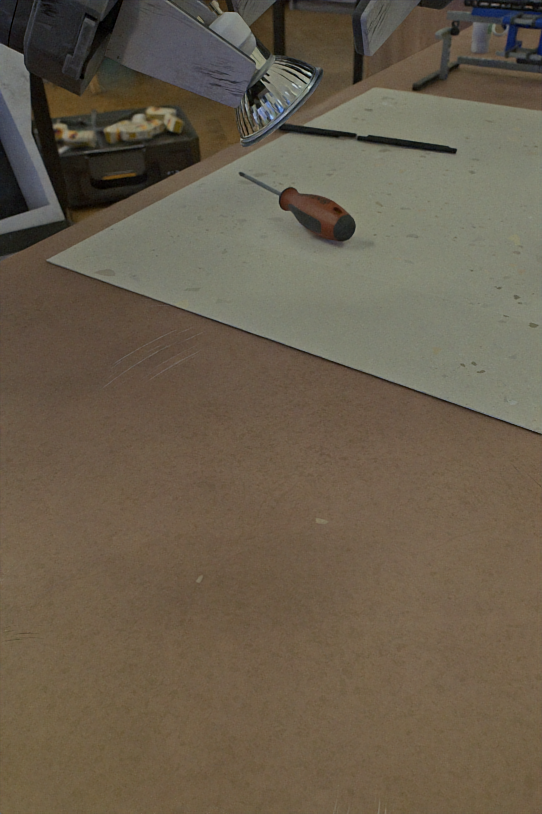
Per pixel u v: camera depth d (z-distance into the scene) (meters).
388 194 0.580
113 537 0.305
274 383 0.388
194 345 0.419
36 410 0.375
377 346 0.410
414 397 0.375
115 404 0.378
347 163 0.637
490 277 0.468
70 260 0.505
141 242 0.524
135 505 0.320
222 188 0.600
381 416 0.363
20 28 0.279
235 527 0.308
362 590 0.280
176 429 0.360
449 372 0.388
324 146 0.673
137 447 0.350
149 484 0.330
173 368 0.402
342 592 0.280
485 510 0.311
